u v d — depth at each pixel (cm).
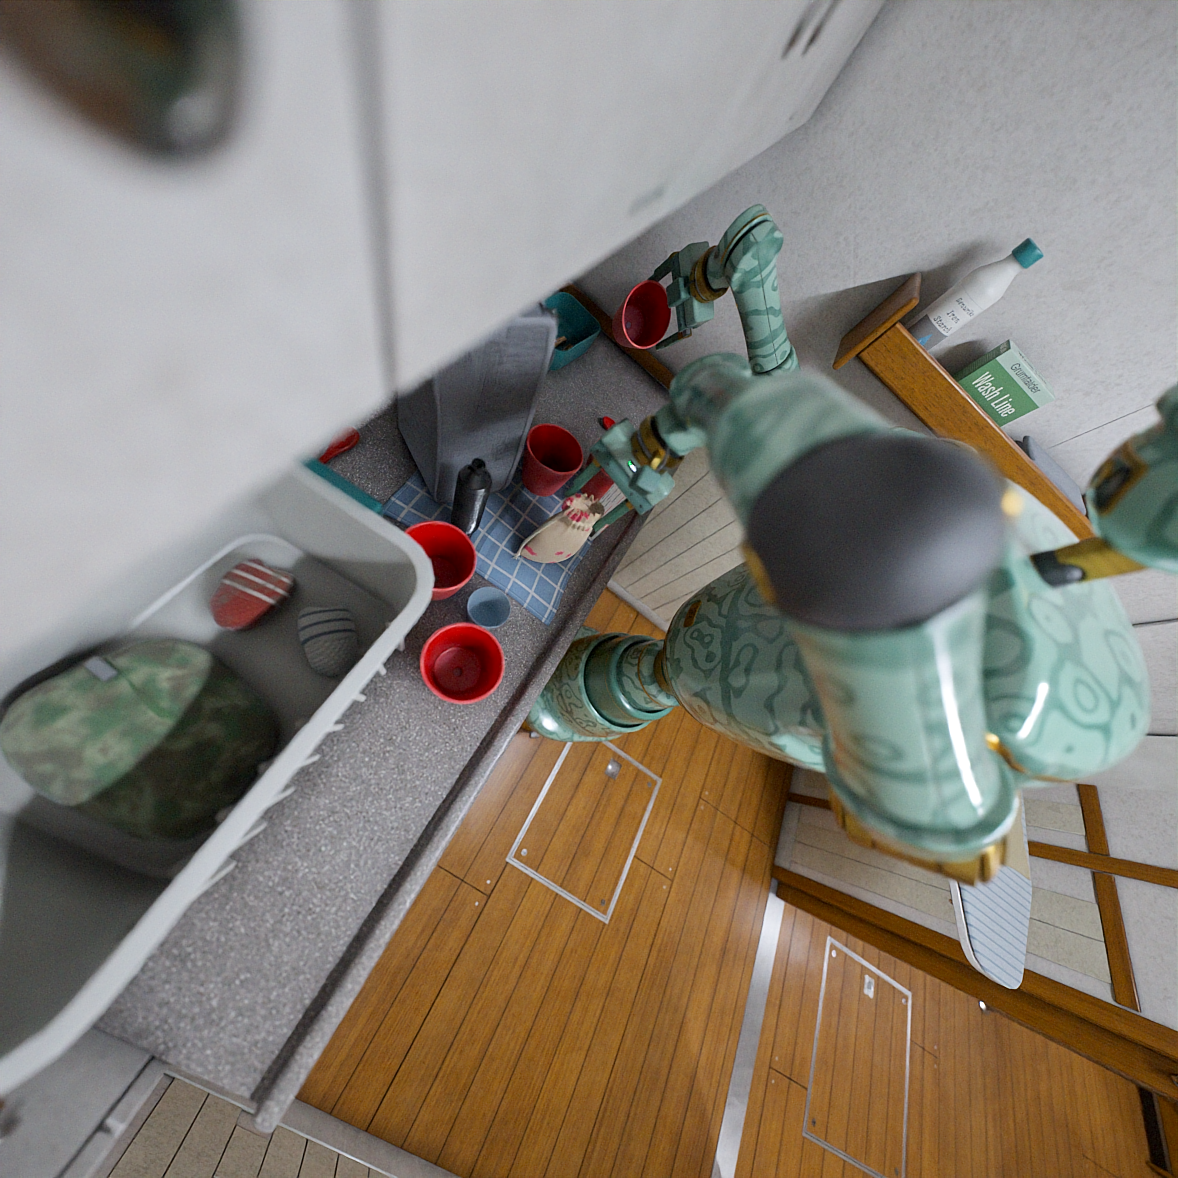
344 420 12.3
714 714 54.1
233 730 37.2
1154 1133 205.1
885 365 61.6
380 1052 102.6
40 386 5.8
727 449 20.7
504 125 10.0
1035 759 28.4
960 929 81.8
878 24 47.2
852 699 19.4
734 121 26.3
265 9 5.3
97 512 7.7
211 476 9.4
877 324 59.5
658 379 93.1
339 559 46.7
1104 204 48.6
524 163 11.6
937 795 21.8
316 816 43.0
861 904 134.3
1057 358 60.1
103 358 6.3
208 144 5.5
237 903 38.4
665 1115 123.3
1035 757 28.2
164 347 6.9
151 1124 74.8
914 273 60.9
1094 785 108.4
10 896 28.4
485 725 53.1
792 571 15.2
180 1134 76.0
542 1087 113.5
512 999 117.4
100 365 6.3
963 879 26.5
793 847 166.3
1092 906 96.6
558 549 58.6
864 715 19.8
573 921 130.7
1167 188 45.9
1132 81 42.4
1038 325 58.6
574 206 15.7
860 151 54.8
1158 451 24.5
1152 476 24.2
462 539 51.4
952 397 60.5
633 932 137.0
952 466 12.5
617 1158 115.1
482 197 11.0
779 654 45.1
